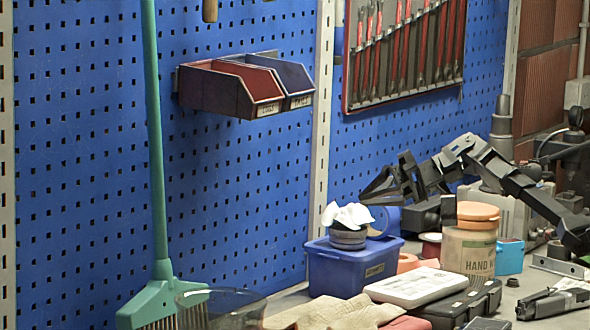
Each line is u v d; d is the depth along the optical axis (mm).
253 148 3253
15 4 2610
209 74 2931
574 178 4946
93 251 2835
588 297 3507
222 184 3172
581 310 3494
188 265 3114
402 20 3722
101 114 2786
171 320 2900
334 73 3499
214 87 2933
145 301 2824
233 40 3117
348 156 3624
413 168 2804
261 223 3333
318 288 3408
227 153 3169
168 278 2876
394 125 3804
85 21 2703
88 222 2807
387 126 3772
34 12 2584
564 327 3367
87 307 2848
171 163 3002
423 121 3944
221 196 3177
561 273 3749
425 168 2861
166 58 2929
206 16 2931
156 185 2835
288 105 3025
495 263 3688
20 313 2686
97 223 2831
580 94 4882
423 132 3954
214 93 2936
